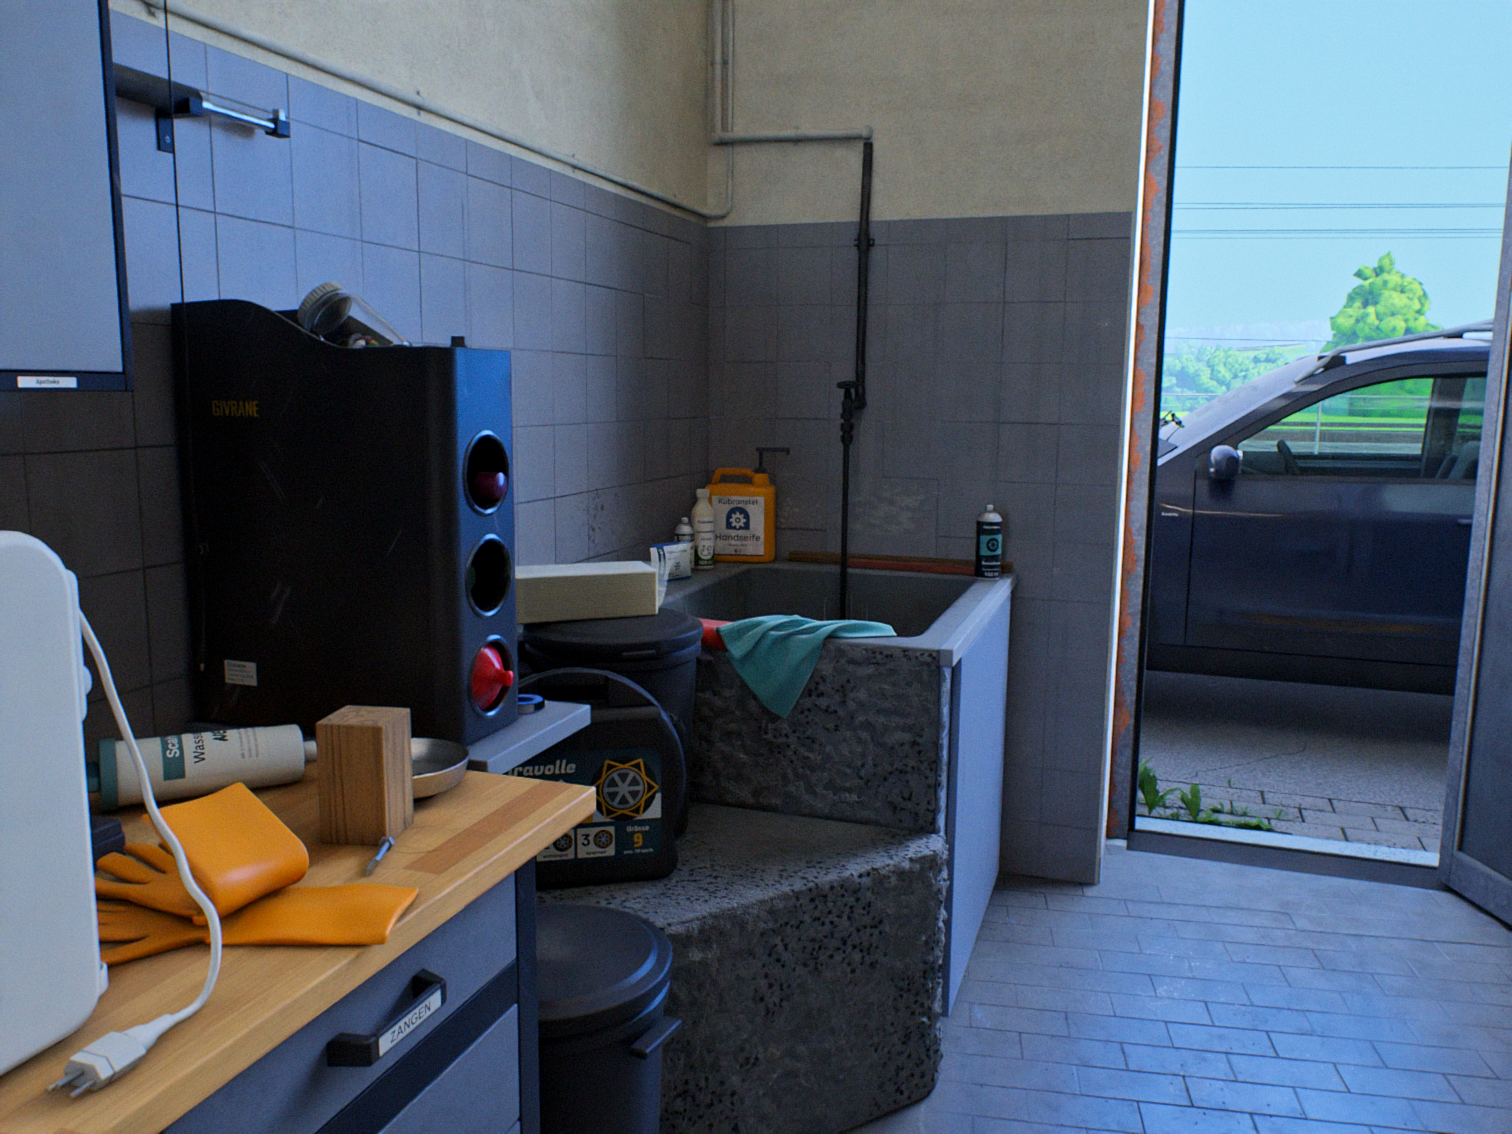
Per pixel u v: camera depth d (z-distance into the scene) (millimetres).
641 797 1919
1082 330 2925
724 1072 1892
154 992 884
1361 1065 2284
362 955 955
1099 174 2870
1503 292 2874
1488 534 2930
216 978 906
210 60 1528
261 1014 855
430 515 1389
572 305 2496
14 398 1295
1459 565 4053
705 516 2997
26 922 769
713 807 2298
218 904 951
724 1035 1879
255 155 1613
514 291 2272
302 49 1698
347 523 1429
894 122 3013
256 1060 846
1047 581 3037
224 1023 842
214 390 1467
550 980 1496
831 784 2233
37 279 1104
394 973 1049
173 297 1494
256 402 1448
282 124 1601
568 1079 1459
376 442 1399
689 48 3027
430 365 1362
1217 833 3477
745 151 3150
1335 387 4269
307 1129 949
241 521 1481
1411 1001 2526
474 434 1423
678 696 2061
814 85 3066
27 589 756
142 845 1084
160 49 1453
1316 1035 2390
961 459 3066
